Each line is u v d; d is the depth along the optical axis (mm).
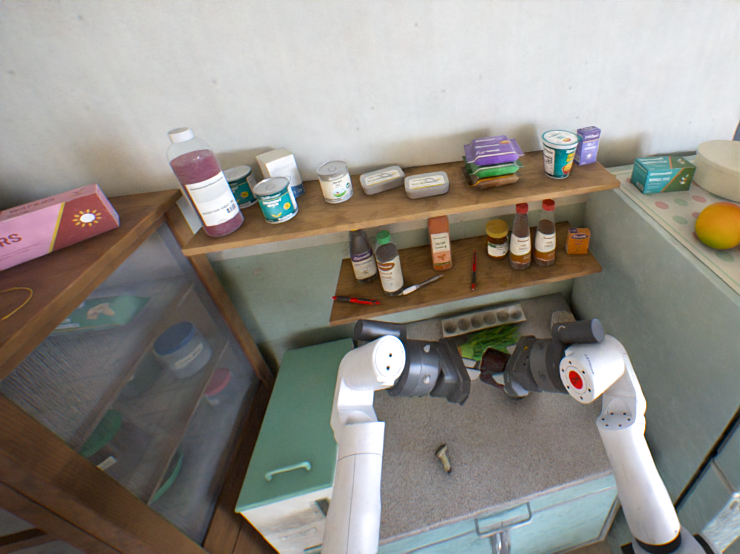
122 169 747
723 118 1033
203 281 813
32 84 642
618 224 860
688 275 645
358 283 897
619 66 878
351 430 464
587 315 1103
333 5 683
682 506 746
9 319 447
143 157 744
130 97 685
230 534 801
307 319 1070
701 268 618
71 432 530
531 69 833
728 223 639
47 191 736
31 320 445
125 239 596
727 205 672
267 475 737
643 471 463
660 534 434
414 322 1170
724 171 787
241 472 870
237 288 959
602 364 511
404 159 877
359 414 517
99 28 624
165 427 660
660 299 734
